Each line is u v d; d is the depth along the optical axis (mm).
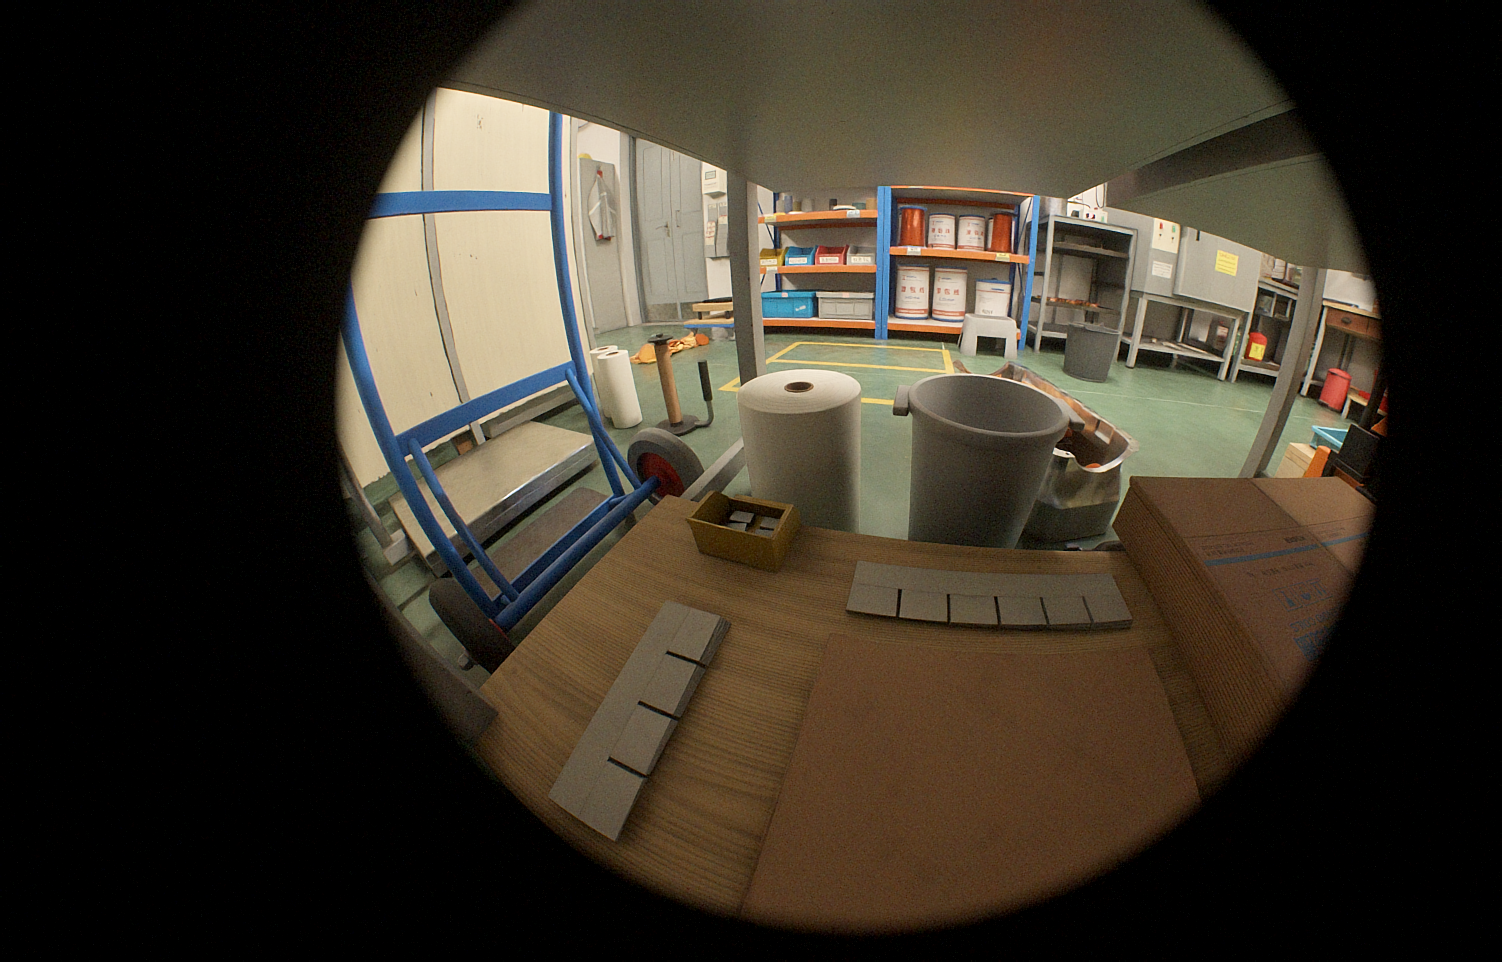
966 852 91
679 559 315
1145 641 207
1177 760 102
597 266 2682
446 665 98
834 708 181
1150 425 1027
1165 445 883
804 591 293
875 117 231
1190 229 1333
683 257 3005
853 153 323
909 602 275
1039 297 2204
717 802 120
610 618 234
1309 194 121
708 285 2877
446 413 258
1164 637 205
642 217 2912
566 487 659
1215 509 249
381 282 336
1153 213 369
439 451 707
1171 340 2144
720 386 1357
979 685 193
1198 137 142
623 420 957
